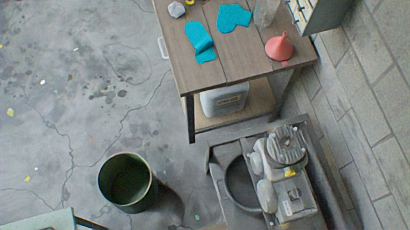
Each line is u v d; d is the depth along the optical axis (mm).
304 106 2011
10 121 2462
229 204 1992
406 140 1233
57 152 2389
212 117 2218
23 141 2415
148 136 2426
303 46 1677
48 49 2647
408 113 1188
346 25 1407
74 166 2358
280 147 1475
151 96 2522
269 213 1600
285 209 1541
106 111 2485
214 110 2120
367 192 1584
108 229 2227
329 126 1774
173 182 2323
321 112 1821
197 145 2405
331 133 1772
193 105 1832
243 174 2043
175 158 2375
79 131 2438
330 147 1823
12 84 2554
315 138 1783
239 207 1987
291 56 1659
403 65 1153
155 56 2627
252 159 1646
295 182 1580
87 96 2523
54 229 1513
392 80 1223
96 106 2498
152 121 2461
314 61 1670
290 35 1696
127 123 2456
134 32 2694
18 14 2748
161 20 1724
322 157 1751
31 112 2483
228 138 1783
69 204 2278
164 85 2550
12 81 2561
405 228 1371
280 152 1449
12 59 2620
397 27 1135
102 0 2790
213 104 2035
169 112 2483
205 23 1719
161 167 2356
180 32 1702
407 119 1200
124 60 2616
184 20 1724
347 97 1542
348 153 1655
